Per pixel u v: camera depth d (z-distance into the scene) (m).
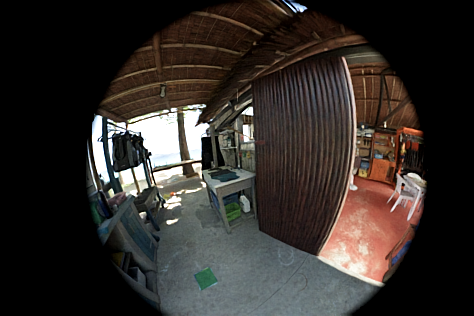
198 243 1.074
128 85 0.405
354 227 1.028
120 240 0.287
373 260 0.445
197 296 0.428
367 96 1.486
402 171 1.307
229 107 1.711
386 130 1.745
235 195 1.622
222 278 0.670
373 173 2.299
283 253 0.959
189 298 0.382
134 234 0.485
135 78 0.404
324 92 0.497
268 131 0.877
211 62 0.831
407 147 1.025
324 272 0.613
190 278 0.591
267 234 1.253
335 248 0.842
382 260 0.363
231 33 0.439
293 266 0.777
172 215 1.563
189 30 0.258
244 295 0.516
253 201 1.483
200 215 1.669
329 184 0.653
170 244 0.943
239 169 1.656
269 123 0.851
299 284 0.570
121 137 0.668
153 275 0.416
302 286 0.543
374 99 1.352
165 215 1.523
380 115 1.651
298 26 0.209
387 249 0.426
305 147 0.715
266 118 0.858
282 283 0.614
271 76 0.688
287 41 0.398
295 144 0.758
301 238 0.916
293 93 0.641
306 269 0.709
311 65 0.464
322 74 0.451
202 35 0.370
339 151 0.558
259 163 1.035
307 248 0.884
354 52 0.222
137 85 0.525
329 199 0.668
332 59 0.349
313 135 0.647
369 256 0.520
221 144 2.398
